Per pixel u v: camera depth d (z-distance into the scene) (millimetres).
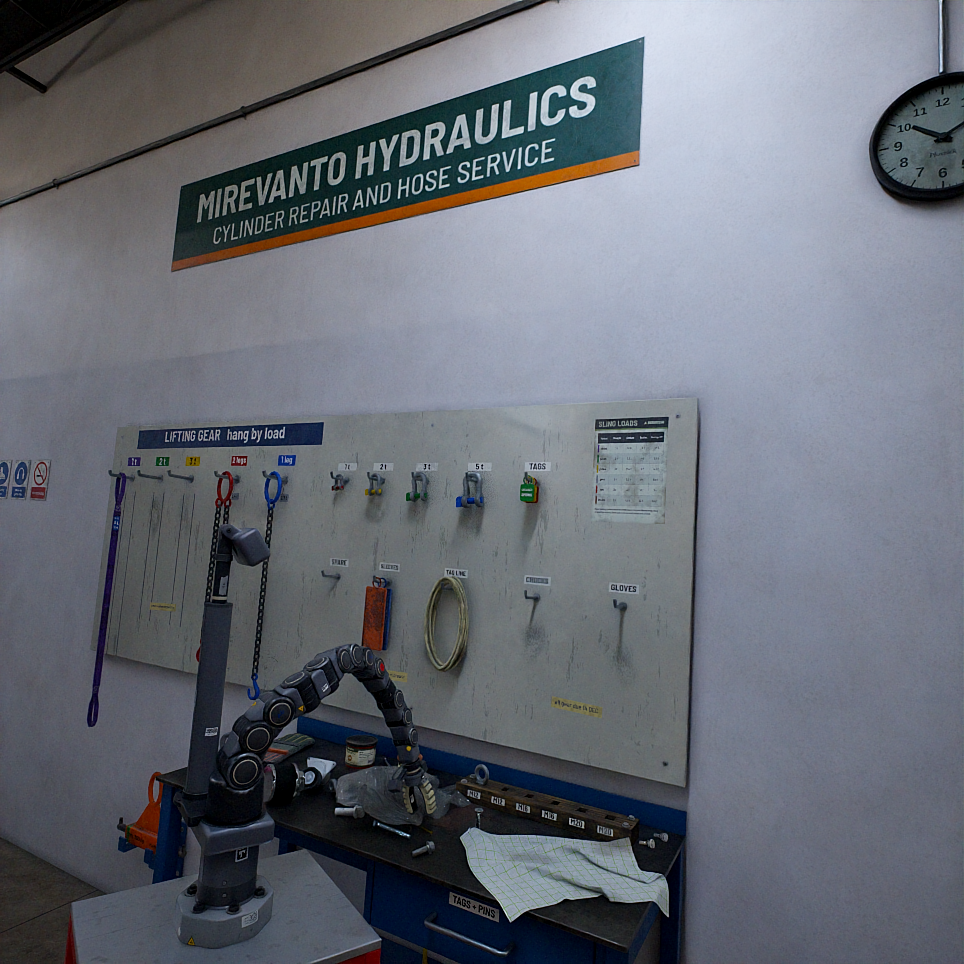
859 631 1526
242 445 2550
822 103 1706
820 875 1506
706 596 1699
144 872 2595
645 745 1685
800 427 1639
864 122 1652
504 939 1304
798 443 1637
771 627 1617
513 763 1900
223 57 2985
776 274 1710
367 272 2403
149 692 2709
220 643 1245
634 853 1533
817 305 1654
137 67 3327
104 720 2829
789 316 1683
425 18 2415
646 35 1973
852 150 1657
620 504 1792
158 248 3052
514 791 1755
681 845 1598
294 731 2311
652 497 1752
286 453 2430
